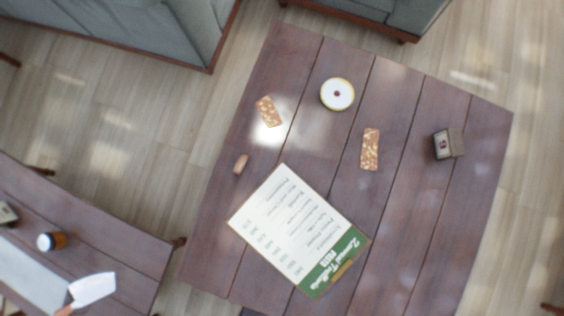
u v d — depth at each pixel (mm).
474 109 866
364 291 811
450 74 1656
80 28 1396
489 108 867
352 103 866
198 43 1241
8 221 1119
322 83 872
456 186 842
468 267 817
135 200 1578
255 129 858
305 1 1498
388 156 851
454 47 1674
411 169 847
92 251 1110
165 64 1658
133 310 1087
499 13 1703
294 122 860
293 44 885
